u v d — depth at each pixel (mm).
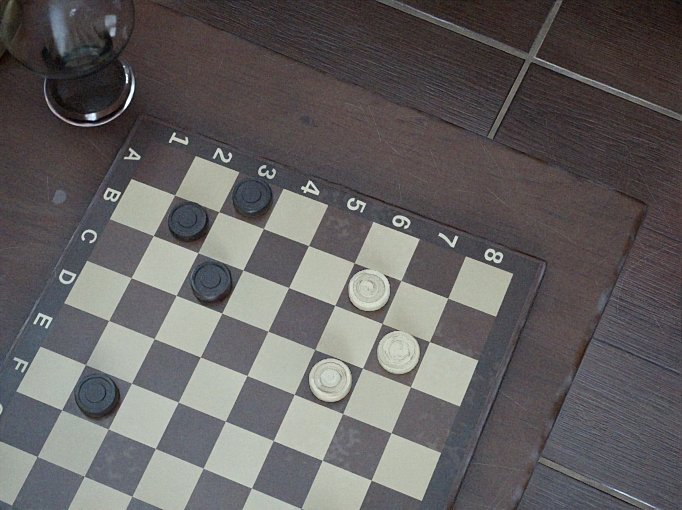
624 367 1407
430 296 971
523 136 1519
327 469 920
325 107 1049
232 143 1037
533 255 997
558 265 994
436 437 929
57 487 916
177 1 1595
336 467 921
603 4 1590
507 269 979
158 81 1060
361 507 909
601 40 1570
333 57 1562
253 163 1016
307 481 917
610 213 1011
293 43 1570
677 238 1466
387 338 949
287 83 1058
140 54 1070
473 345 956
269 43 1571
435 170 1026
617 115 1529
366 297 963
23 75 1063
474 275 978
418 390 943
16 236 1006
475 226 1007
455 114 1531
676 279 1447
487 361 951
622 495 1353
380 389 943
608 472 1362
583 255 997
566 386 958
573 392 1396
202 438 930
